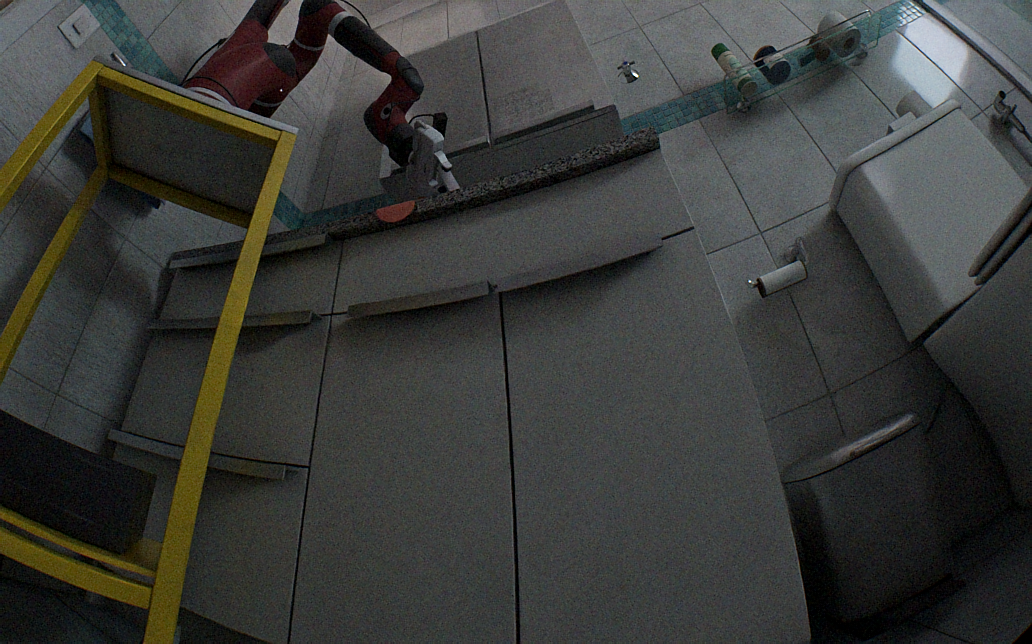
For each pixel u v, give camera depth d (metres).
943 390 0.328
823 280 0.673
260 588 0.340
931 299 0.406
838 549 0.209
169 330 0.819
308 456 0.509
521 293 0.609
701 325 0.449
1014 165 0.499
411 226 0.805
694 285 0.494
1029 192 0.218
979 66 0.704
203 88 0.811
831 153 0.862
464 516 0.379
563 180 0.737
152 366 0.749
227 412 0.612
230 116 0.692
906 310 0.469
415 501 0.413
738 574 0.201
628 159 0.708
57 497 0.236
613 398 0.433
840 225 0.731
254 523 0.431
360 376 0.598
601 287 0.560
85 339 0.694
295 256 0.863
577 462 0.387
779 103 1.054
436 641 0.248
